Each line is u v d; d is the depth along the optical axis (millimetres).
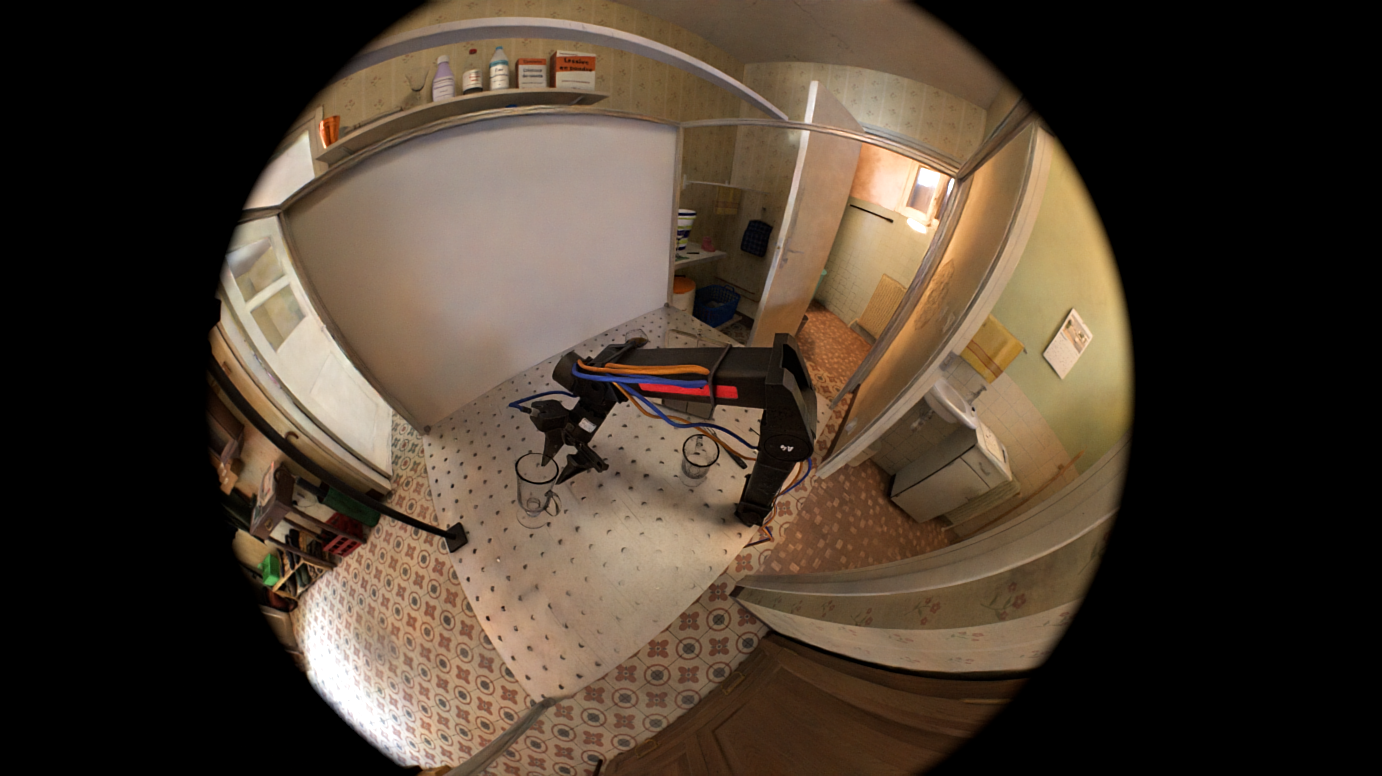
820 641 388
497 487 498
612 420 667
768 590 637
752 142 1272
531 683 211
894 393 860
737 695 420
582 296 782
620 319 980
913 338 940
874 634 193
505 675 485
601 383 310
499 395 697
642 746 292
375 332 331
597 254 719
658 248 879
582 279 740
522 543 420
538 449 585
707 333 985
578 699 484
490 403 672
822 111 545
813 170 813
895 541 990
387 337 365
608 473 560
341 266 185
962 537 786
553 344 812
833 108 537
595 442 615
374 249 239
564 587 372
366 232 201
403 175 195
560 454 582
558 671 245
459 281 457
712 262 2197
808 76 617
